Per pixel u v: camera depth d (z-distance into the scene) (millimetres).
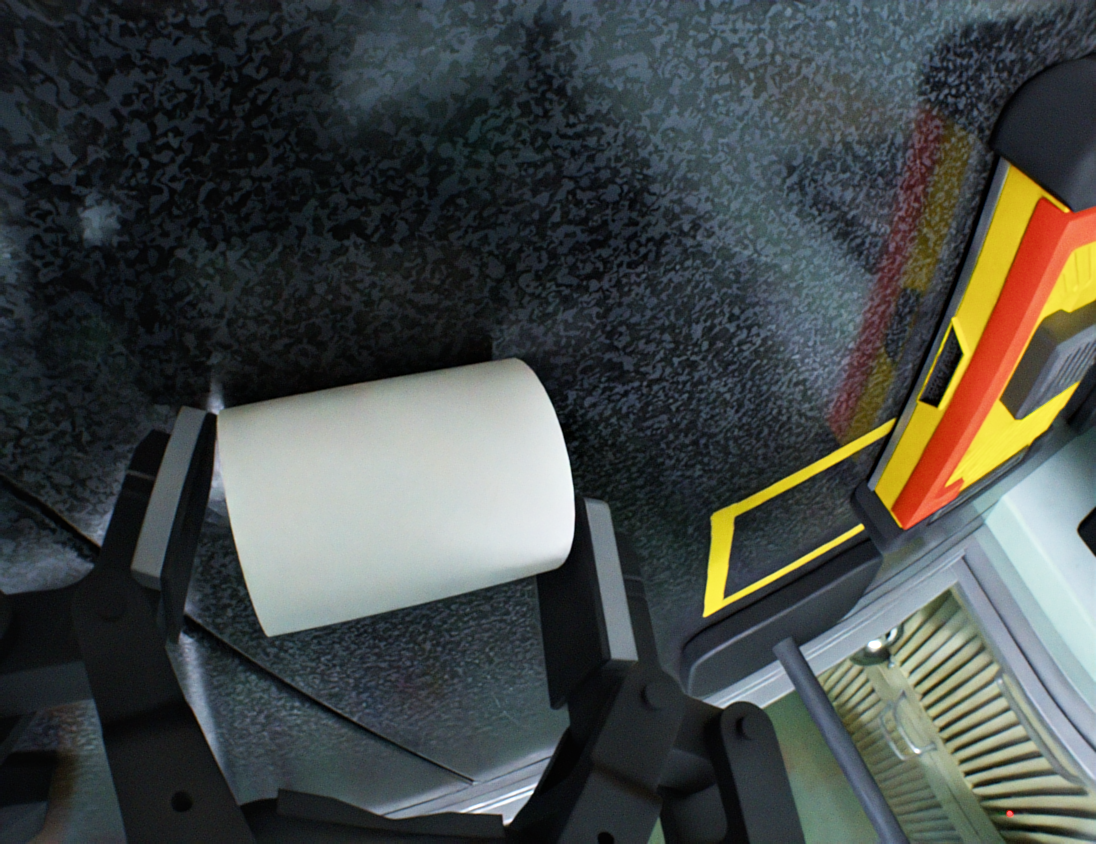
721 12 102
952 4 115
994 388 204
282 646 195
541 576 142
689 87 112
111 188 80
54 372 96
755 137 127
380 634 213
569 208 123
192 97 77
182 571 97
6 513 111
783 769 105
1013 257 168
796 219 150
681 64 108
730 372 184
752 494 248
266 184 94
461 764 379
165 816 58
